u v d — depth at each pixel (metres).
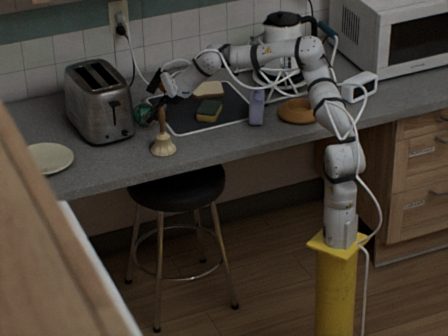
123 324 0.785
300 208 4.530
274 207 4.520
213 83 3.837
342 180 3.058
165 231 4.347
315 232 4.387
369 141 3.987
